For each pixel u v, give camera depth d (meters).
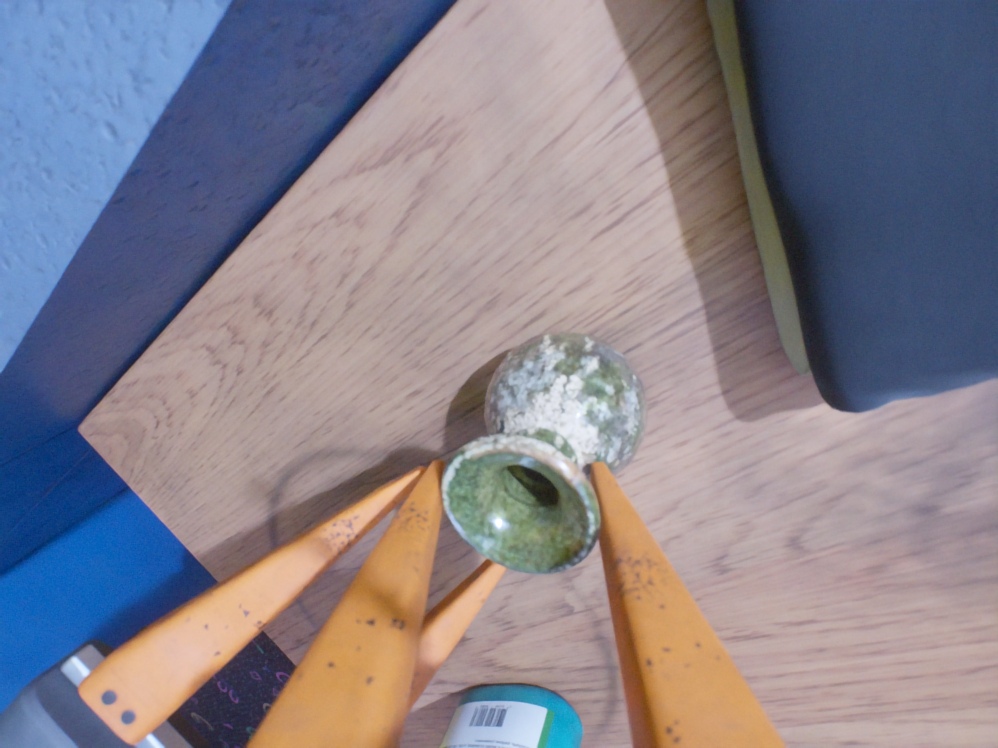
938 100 0.138
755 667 0.273
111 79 0.143
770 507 0.232
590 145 0.195
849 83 0.140
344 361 0.277
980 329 0.150
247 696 2.511
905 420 0.199
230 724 2.714
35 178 0.168
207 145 0.172
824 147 0.146
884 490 0.213
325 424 0.301
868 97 0.141
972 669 0.234
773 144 0.152
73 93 0.149
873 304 0.154
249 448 0.332
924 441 0.200
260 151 0.200
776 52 0.141
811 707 0.272
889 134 0.141
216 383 0.317
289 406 0.305
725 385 0.216
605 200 0.201
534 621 0.314
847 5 0.134
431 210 0.226
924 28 0.135
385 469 0.301
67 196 0.167
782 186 0.155
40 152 0.162
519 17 0.185
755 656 0.270
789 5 0.135
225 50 0.137
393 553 0.144
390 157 0.222
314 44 0.161
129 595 1.283
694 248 0.198
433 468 0.181
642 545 0.145
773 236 0.175
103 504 1.322
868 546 0.225
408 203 0.228
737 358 0.210
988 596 0.217
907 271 0.148
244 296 0.281
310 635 0.403
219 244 0.259
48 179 0.166
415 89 0.207
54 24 0.141
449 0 0.193
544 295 0.225
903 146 0.141
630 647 0.120
